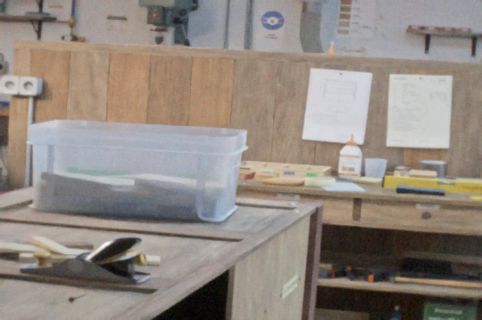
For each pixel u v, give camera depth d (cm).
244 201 242.6
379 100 433.3
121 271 156.9
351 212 391.7
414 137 431.8
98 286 155.1
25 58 461.5
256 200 244.9
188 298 246.1
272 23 675.6
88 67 456.2
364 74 433.4
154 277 160.5
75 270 156.8
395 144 433.1
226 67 444.4
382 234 438.4
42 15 685.9
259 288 200.8
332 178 402.5
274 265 210.8
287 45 675.4
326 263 414.8
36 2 705.5
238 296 186.5
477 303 433.6
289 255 223.2
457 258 417.7
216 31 683.5
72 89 458.6
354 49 667.2
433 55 658.0
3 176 695.8
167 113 451.3
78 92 458.2
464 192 395.0
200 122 448.9
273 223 214.1
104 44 453.8
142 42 693.8
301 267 236.5
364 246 440.4
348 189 393.5
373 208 390.0
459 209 383.8
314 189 391.3
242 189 398.9
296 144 441.8
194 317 246.3
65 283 156.1
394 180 399.0
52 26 704.9
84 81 457.2
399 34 660.9
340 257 434.4
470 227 383.7
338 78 435.6
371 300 442.0
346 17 666.1
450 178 425.4
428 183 396.9
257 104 443.4
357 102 435.0
